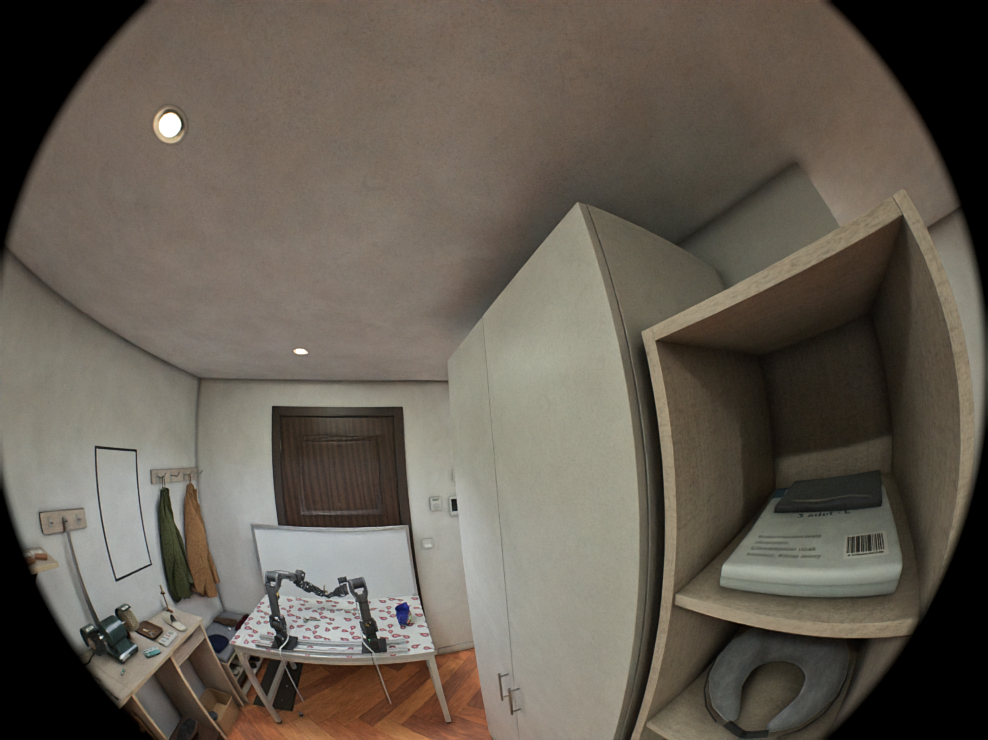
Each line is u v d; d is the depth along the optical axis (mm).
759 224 434
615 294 363
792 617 83
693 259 519
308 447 1778
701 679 194
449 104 321
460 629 1740
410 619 1251
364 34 172
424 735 678
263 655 642
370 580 1560
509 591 607
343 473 1827
